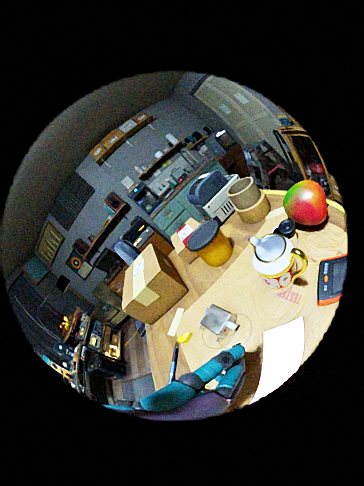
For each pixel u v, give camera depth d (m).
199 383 0.061
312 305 0.108
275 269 0.140
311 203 0.137
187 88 1.106
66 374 0.533
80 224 2.039
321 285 0.101
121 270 2.020
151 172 2.071
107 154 1.715
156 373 0.220
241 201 0.309
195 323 0.267
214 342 0.204
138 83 0.655
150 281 0.319
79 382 0.527
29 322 0.804
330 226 0.125
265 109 0.702
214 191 0.402
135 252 0.797
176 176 1.827
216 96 1.073
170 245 2.058
